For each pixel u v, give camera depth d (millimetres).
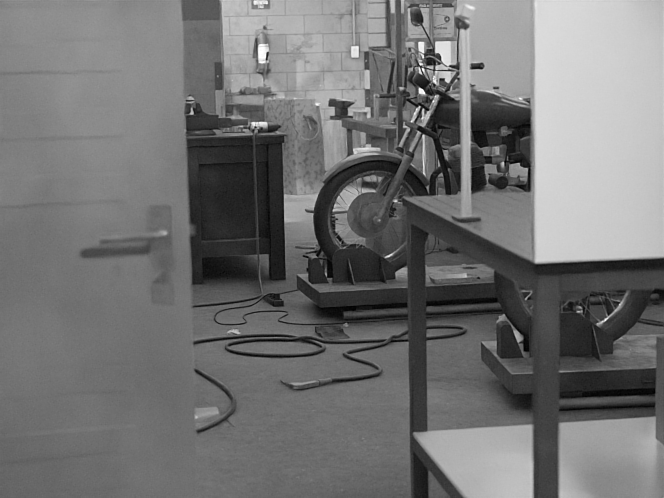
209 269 9002
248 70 15928
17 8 2592
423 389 4303
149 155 2681
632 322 5690
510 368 5488
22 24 2598
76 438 2713
